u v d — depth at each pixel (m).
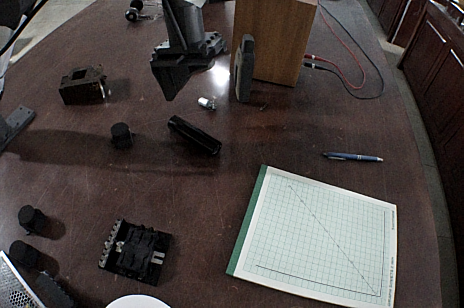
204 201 0.442
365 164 0.516
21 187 0.421
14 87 0.603
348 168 0.506
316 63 0.737
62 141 0.497
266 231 0.410
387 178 0.497
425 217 0.444
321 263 0.381
